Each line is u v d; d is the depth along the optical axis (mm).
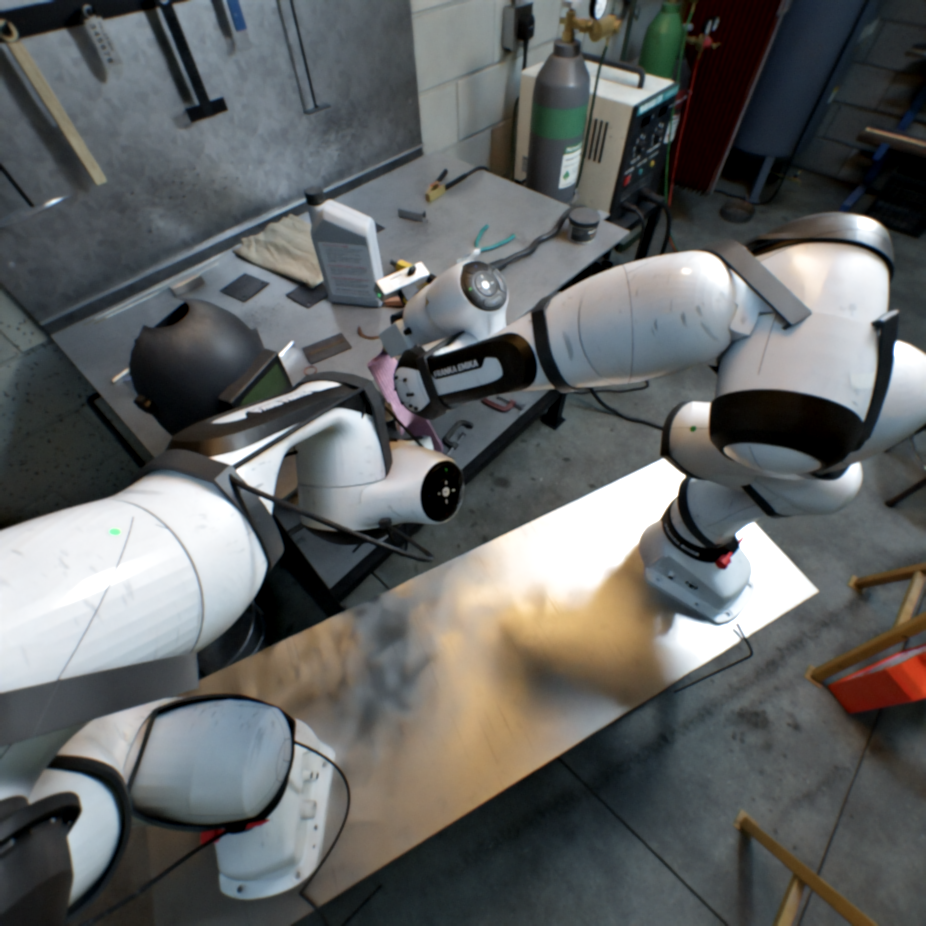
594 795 1314
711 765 1348
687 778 1332
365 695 813
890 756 1355
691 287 360
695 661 837
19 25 881
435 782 741
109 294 1223
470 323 624
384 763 756
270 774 452
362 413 481
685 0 2421
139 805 426
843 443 342
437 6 1474
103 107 1031
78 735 387
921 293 2545
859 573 1664
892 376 389
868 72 2854
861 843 1247
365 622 883
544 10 1789
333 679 828
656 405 2115
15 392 1216
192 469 300
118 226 1170
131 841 1270
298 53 1249
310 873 676
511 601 901
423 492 498
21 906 181
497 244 1313
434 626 877
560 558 949
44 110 968
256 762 443
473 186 1522
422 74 1563
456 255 1303
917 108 2762
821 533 1752
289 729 518
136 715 460
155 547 252
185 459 306
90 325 1154
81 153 1003
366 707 802
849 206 2969
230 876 637
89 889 344
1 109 925
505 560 949
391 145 1609
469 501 1848
